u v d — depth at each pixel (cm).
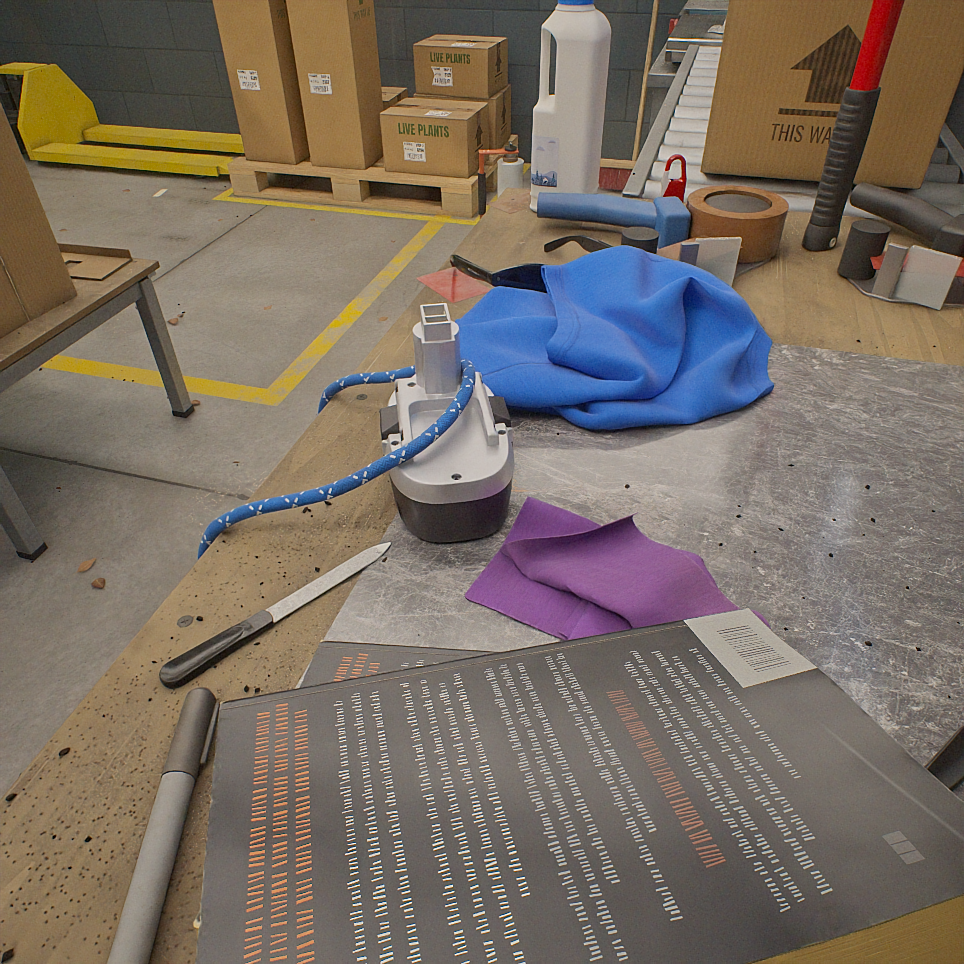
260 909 15.9
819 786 18.5
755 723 20.5
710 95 151.1
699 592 43.0
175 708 39.5
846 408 60.4
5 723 131.7
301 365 226.9
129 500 178.6
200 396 214.1
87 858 33.5
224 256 293.4
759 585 45.5
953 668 40.6
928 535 48.8
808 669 22.3
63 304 162.9
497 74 334.6
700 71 165.4
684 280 62.1
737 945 15.0
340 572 46.6
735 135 103.8
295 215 328.0
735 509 51.0
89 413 208.1
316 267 283.9
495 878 16.4
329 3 291.1
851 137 77.3
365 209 332.7
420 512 46.5
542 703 21.5
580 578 44.2
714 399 59.0
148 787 36.0
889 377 63.9
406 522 48.7
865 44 72.9
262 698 21.9
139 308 185.0
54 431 201.5
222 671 41.3
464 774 19.1
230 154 401.9
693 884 16.2
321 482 54.0
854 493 52.1
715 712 21.0
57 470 188.1
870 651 41.6
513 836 17.4
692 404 59.1
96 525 171.8
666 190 90.7
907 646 41.8
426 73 332.8
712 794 18.4
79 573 160.0
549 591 45.2
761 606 44.2
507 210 97.2
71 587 156.8
